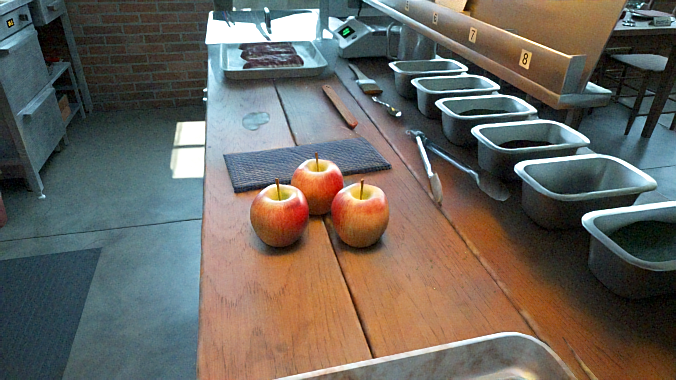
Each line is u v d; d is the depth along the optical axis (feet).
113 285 5.844
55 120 8.547
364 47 4.275
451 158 2.525
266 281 1.699
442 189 2.307
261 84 3.701
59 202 7.490
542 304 1.624
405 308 1.593
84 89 10.360
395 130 2.943
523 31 1.406
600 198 1.928
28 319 5.304
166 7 10.167
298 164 2.465
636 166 9.039
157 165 8.666
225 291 1.649
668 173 8.811
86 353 4.931
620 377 1.368
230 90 3.557
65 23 9.617
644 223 1.779
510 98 2.896
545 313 1.587
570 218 1.966
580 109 9.376
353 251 1.860
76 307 5.485
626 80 14.058
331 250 1.869
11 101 6.786
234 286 1.672
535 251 1.886
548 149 2.246
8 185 7.923
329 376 1.247
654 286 1.598
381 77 3.930
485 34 1.471
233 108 3.224
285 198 1.848
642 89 9.808
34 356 4.868
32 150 7.458
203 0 10.272
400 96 3.515
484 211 2.139
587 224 1.688
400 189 2.297
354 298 1.642
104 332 5.183
